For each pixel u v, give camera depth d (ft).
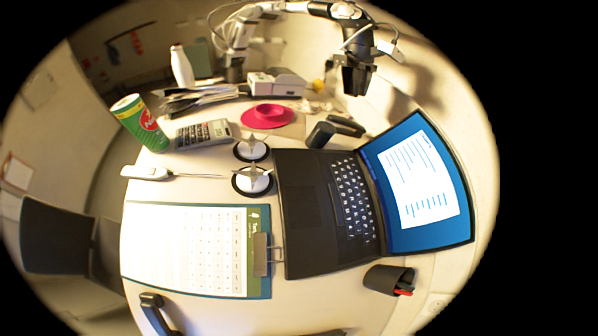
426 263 0.384
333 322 0.445
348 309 0.495
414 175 0.546
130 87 6.323
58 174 1.995
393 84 0.596
